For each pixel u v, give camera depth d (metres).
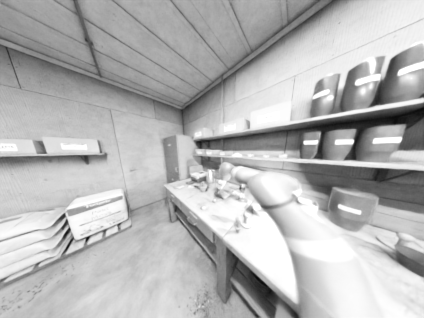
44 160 1.034
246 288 0.612
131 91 1.487
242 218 0.640
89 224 1.070
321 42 0.646
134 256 0.946
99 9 0.660
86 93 1.183
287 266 0.384
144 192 1.784
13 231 0.750
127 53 0.958
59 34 0.793
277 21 0.725
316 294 0.169
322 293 0.165
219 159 1.506
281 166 0.912
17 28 0.759
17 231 0.758
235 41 0.857
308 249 0.200
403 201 0.513
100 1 0.624
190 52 0.951
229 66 1.111
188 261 0.902
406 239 0.432
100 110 1.281
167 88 1.497
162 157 1.952
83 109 1.180
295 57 0.745
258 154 1.054
